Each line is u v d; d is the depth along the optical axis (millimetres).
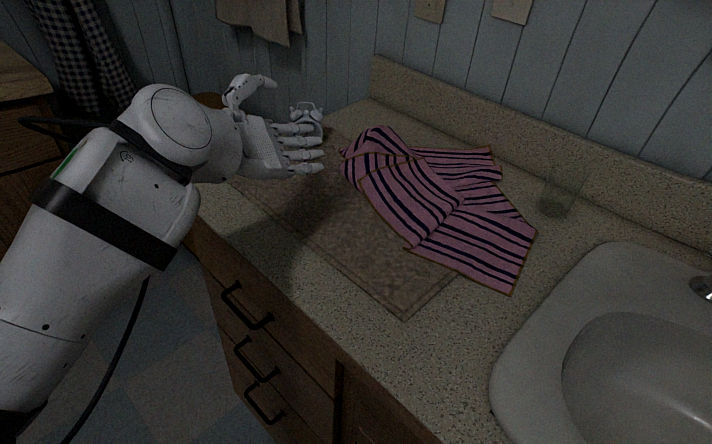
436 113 961
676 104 671
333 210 753
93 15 1368
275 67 1353
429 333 579
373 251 682
